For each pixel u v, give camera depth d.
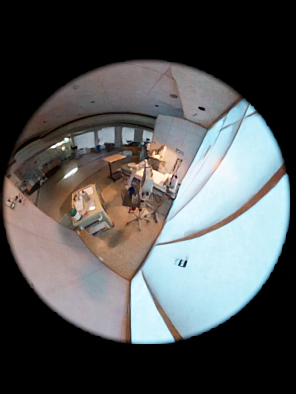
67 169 2.718
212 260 0.159
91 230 0.851
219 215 0.273
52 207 1.166
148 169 0.786
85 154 4.672
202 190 0.634
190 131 1.230
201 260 0.218
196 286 0.113
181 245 0.498
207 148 0.770
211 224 0.310
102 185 2.282
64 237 0.571
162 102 0.786
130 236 1.471
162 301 0.136
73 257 0.435
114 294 0.304
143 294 0.290
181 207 1.119
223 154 0.324
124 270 0.968
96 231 0.880
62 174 2.336
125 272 0.943
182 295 0.114
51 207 1.144
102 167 3.099
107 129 4.472
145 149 7.258
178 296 0.121
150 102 0.889
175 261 0.410
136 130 6.519
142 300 0.216
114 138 5.964
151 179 0.658
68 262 0.291
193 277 0.171
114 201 1.968
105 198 1.968
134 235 1.503
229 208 0.210
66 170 2.636
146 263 0.929
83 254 0.703
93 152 5.035
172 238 0.764
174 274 0.299
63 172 2.471
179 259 0.388
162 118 1.268
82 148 4.018
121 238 1.400
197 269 0.194
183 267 0.291
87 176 2.484
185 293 0.115
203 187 0.633
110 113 1.564
